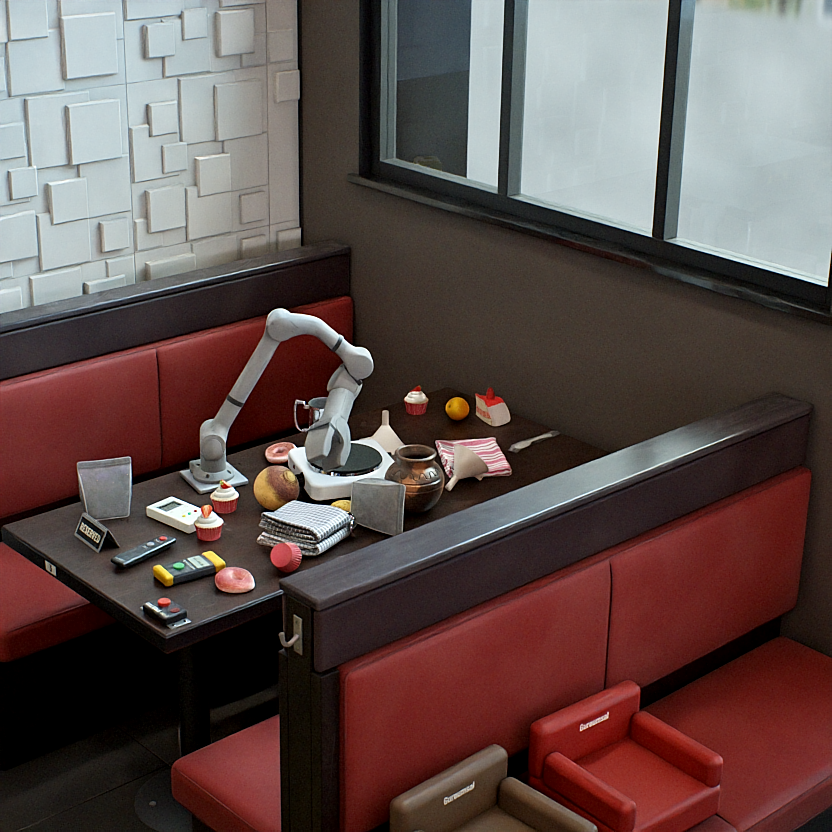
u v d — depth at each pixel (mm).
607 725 3475
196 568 3742
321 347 5091
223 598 3664
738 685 3904
